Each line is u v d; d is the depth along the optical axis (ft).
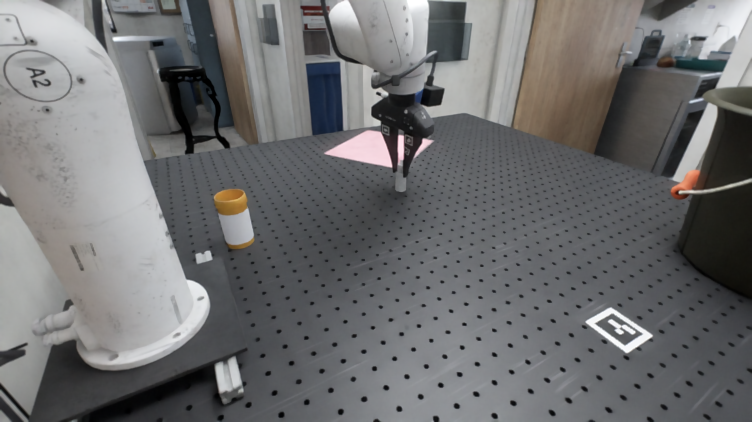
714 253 1.609
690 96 7.192
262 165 2.839
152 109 12.559
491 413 1.088
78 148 0.839
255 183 2.539
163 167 2.787
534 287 1.593
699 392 1.154
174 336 1.203
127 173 0.959
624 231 2.013
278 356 1.262
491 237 1.948
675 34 9.351
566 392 1.150
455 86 6.297
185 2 12.010
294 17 7.801
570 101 7.337
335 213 2.168
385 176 2.667
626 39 7.314
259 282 1.620
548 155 3.095
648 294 1.559
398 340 1.328
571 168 2.836
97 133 0.860
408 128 2.035
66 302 1.369
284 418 1.069
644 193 2.447
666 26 8.959
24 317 2.484
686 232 1.786
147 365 1.128
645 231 2.015
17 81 0.717
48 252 0.944
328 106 10.176
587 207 2.261
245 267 1.701
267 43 9.296
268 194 2.387
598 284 1.614
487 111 6.946
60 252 0.936
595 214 2.183
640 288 1.593
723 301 1.524
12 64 0.702
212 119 15.001
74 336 1.110
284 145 3.272
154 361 1.141
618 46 7.290
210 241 1.892
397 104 1.972
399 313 1.448
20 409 1.238
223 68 12.363
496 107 6.679
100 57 0.825
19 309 2.453
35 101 0.748
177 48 13.228
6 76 0.704
